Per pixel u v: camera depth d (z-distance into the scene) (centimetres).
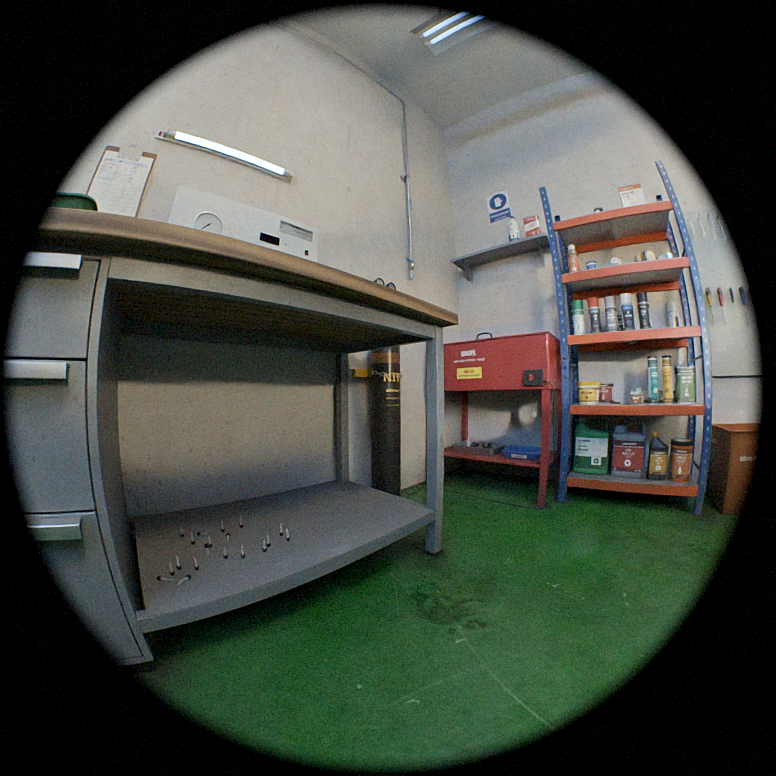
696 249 104.6
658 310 129.1
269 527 81.6
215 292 48.9
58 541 26.7
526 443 190.7
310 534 78.8
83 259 31.4
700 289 87.2
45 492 26.5
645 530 89.0
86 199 28.0
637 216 113.4
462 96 187.9
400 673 46.3
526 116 173.6
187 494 91.5
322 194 135.5
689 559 59.7
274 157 114.5
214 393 100.9
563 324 139.3
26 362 23.8
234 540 71.1
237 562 60.3
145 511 79.9
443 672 45.8
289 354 124.1
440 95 189.5
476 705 35.8
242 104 98.5
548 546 94.8
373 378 145.4
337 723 33.0
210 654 45.1
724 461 82.1
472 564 89.5
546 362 135.1
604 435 131.6
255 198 109.9
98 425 35.3
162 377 87.2
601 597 59.7
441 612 66.4
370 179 160.6
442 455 99.7
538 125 168.2
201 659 42.8
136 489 78.5
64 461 29.8
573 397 168.4
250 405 111.2
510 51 129.8
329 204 138.9
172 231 37.9
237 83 93.9
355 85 150.7
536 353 138.7
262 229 94.6
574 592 65.3
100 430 37.1
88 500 32.0
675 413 99.2
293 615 64.2
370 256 159.9
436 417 97.9
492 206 204.5
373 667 48.1
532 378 136.8
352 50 142.8
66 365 29.3
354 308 73.2
